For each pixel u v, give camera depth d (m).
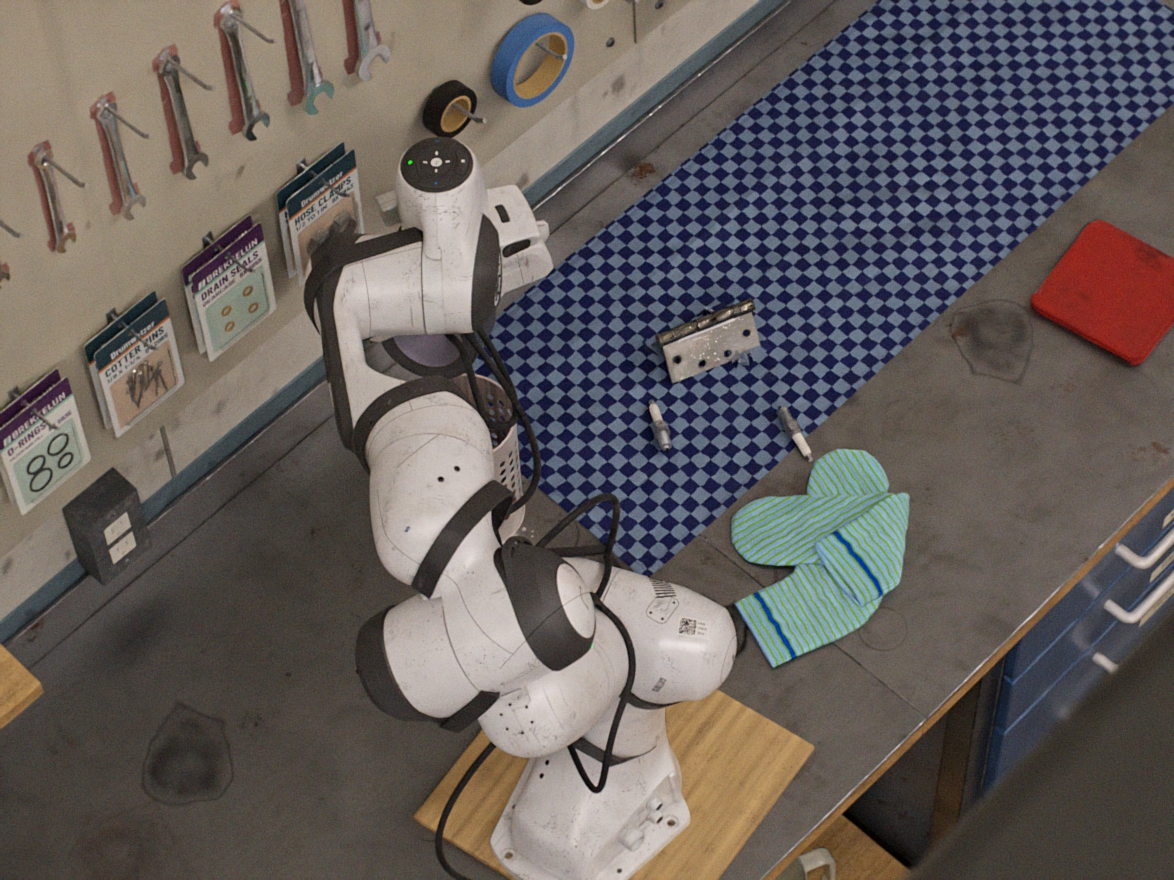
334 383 2.830
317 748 3.362
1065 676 3.737
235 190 3.148
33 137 2.840
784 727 3.361
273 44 3.043
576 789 3.201
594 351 3.643
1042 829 0.592
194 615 3.460
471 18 3.289
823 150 3.800
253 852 3.294
